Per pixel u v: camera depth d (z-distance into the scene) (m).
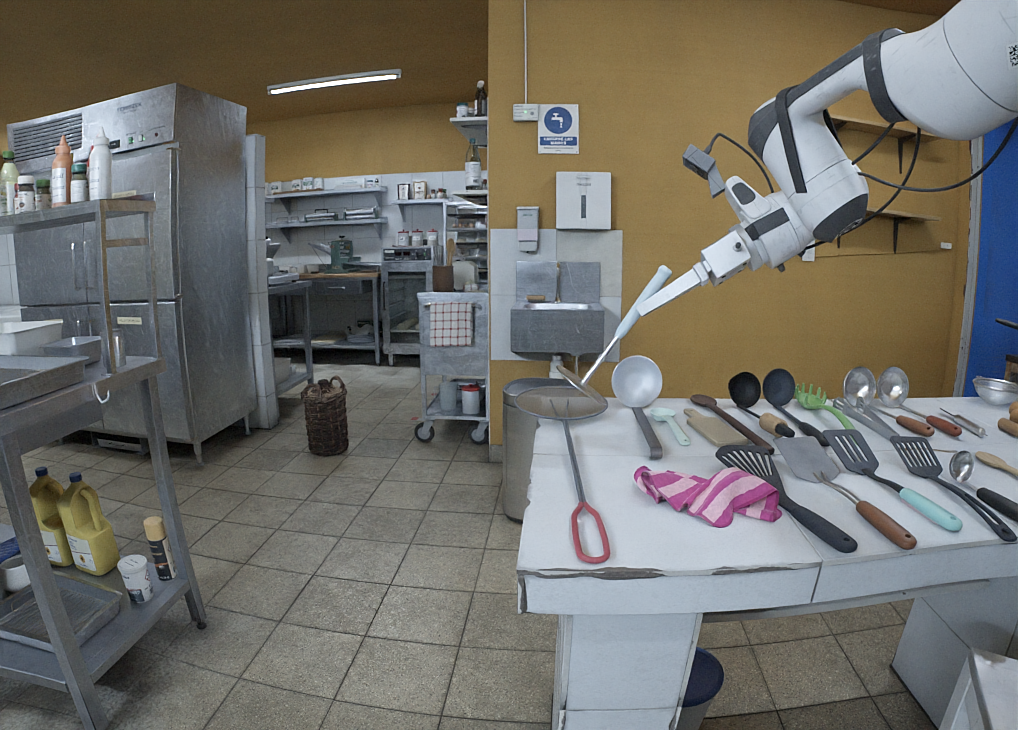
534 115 2.639
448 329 3.076
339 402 3.074
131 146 2.419
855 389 1.124
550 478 0.802
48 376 0.986
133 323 2.597
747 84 2.528
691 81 2.558
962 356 2.544
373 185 5.713
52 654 1.046
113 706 1.127
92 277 2.574
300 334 5.955
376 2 2.842
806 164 0.561
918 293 2.634
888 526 0.559
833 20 2.385
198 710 1.176
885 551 0.533
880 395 1.113
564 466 0.845
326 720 1.224
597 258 2.782
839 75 0.464
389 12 3.015
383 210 5.757
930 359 2.696
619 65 2.579
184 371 2.655
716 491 0.669
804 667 1.345
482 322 3.134
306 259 5.937
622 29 2.537
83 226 2.528
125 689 1.192
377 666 1.461
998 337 2.496
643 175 2.683
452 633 1.633
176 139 2.421
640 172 2.681
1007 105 0.328
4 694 1.111
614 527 0.654
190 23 2.711
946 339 2.662
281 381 3.903
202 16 2.649
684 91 2.574
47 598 0.920
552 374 2.714
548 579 0.570
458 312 3.052
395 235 5.799
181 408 2.662
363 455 3.121
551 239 2.784
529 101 2.660
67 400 1.016
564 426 0.975
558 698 0.707
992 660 0.457
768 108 0.573
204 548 2.019
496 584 1.910
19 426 0.873
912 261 2.604
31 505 0.907
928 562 0.529
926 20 2.310
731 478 0.680
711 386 2.859
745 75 2.519
